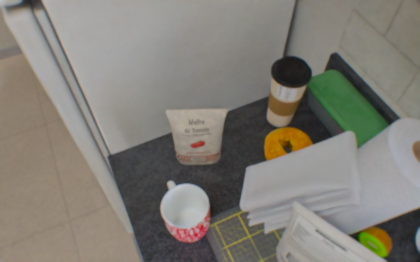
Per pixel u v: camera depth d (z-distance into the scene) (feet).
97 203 5.508
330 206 1.785
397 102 2.415
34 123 6.380
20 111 6.535
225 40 2.815
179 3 2.356
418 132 1.725
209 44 2.771
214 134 2.249
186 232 1.984
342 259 1.621
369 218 1.906
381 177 1.677
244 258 2.144
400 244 2.206
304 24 3.103
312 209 1.868
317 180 1.888
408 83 2.273
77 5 2.059
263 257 2.147
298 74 2.278
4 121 6.403
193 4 2.412
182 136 2.242
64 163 5.911
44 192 5.611
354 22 2.519
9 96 6.740
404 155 1.624
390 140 1.646
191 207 2.296
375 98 2.538
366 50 2.509
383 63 2.406
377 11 2.296
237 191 2.406
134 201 2.362
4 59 7.308
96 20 2.187
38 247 5.119
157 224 2.273
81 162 5.923
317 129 2.702
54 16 2.050
